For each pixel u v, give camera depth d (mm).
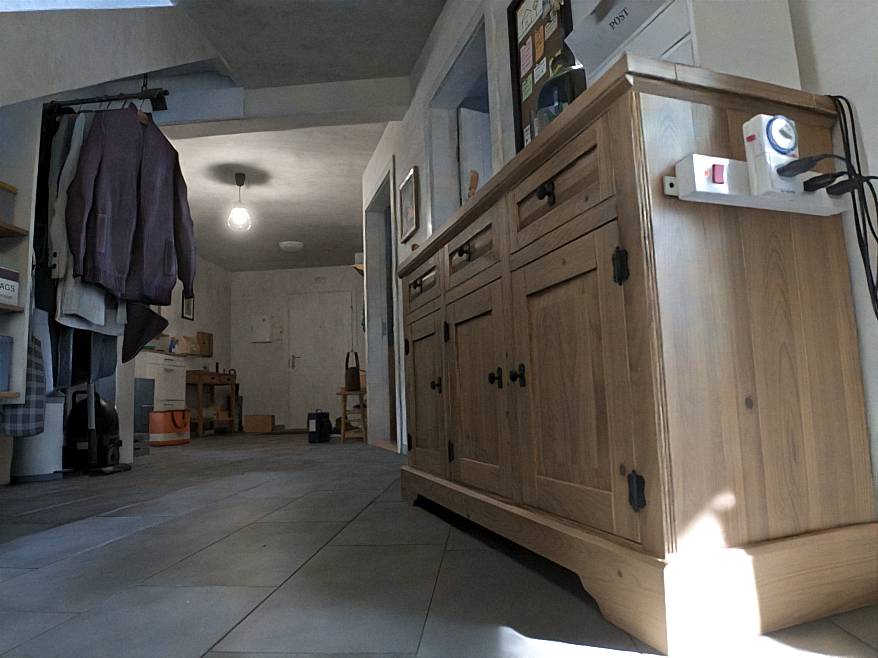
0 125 2063
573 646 772
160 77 3817
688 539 776
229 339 8570
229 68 3472
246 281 8700
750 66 958
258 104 3738
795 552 810
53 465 2893
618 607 825
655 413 784
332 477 2687
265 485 2482
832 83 986
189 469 3224
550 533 1016
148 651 793
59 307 2334
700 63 920
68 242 2322
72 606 982
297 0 2936
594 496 922
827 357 906
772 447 845
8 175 2035
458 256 1532
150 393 5678
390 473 2765
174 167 2854
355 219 6449
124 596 1034
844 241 954
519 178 1178
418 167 3480
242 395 8500
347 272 8599
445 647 786
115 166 2490
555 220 1044
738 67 948
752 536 813
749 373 847
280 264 8364
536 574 1101
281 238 7064
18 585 1105
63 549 1399
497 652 764
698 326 826
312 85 3726
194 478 2802
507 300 1238
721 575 763
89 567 1233
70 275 2374
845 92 964
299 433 6882
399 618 900
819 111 951
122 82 3835
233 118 3726
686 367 810
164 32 2754
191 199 5606
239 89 3722
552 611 904
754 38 971
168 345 6867
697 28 929
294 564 1229
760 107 916
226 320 8496
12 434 1965
